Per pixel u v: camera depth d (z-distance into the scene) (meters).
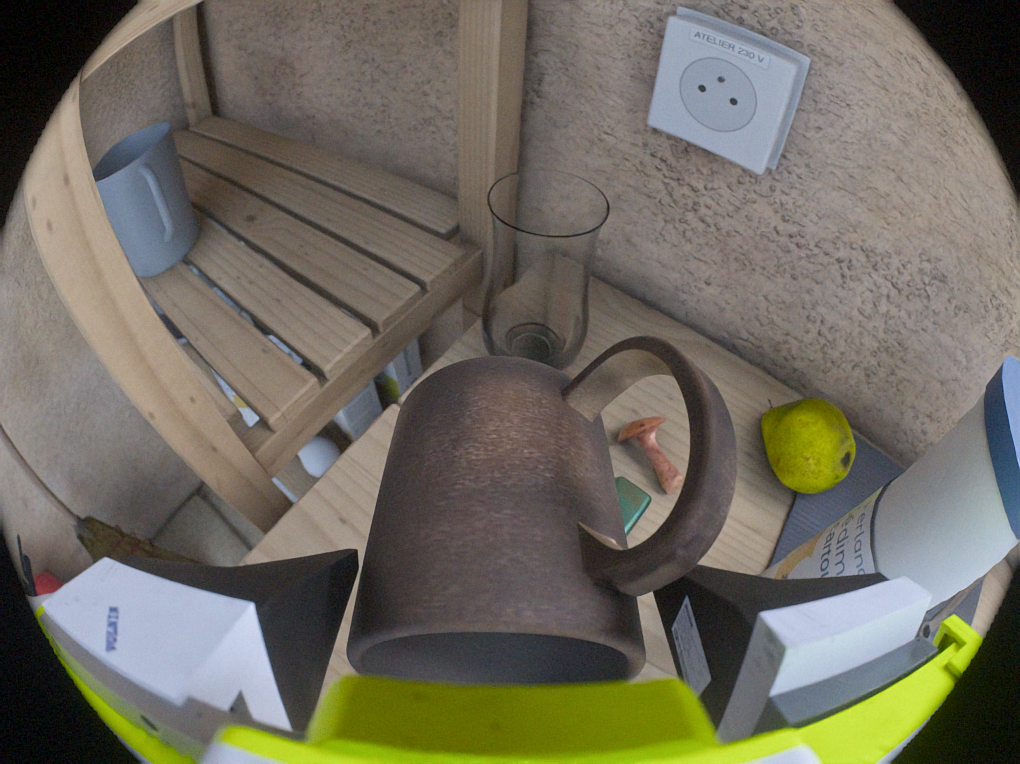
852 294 0.323
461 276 0.461
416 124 0.480
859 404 0.366
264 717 0.059
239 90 0.627
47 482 0.682
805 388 0.398
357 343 0.377
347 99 0.510
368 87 0.479
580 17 0.301
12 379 0.520
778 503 0.333
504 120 0.364
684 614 0.096
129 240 0.369
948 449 0.109
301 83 0.525
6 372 0.494
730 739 0.063
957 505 0.095
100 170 0.335
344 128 0.559
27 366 0.565
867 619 0.057
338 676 0.250
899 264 0.274
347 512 0.316
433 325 0.753
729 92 0.240
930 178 0.216
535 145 0.427
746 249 0.362
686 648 0.092
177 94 0.634
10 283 0.442
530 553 0.108
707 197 0.346
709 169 0.327
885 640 0.057
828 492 0.333
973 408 0.103
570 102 0.376
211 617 0.057
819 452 0.289
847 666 0.057
